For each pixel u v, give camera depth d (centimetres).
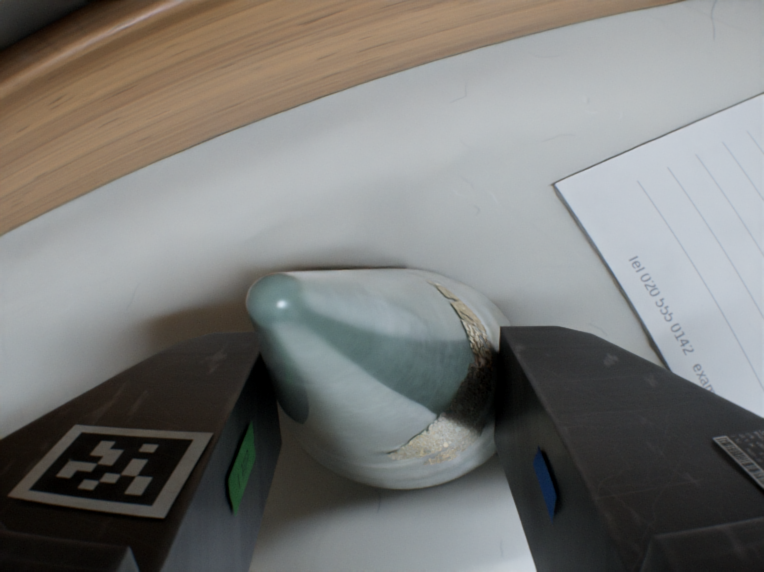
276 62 14.3
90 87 12.5
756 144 14.8
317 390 6.9
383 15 13.8
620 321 14.6
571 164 15.6
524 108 16.1
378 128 16.4
